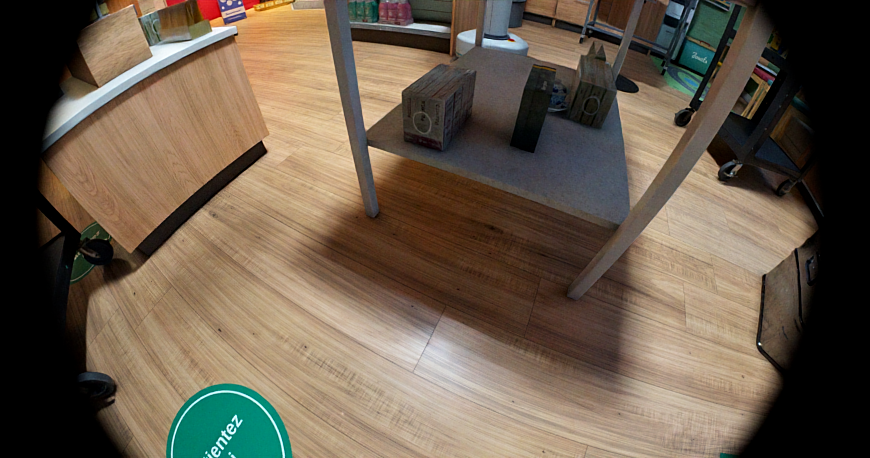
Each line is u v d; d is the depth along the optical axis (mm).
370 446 470
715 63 1060
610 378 552
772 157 946
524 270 754
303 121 1256
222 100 800
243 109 890
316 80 1586
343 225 846
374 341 620
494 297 700
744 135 1059
